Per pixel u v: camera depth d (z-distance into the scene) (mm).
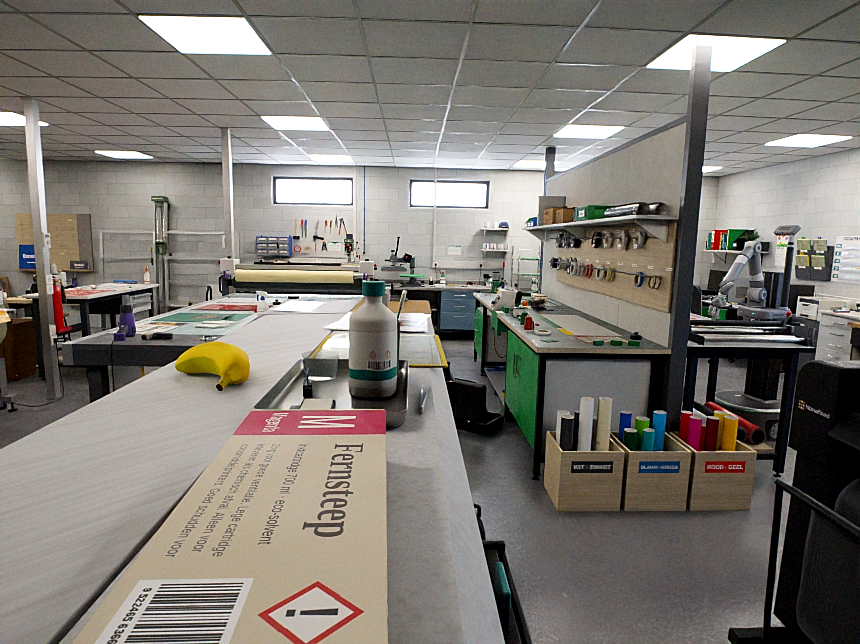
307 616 222
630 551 2690
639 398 3477
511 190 8767
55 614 290
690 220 3243
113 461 500
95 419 622
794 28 2818
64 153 7742
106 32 3090
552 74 3748
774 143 5895
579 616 2208
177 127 5814
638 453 3049
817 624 1645
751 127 5189
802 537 1885
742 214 8197
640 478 3073
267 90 4305
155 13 2819
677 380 3394
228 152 5787
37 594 307
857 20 2682
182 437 562
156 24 2951
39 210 4698
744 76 3652
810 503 1574
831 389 1724
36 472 476
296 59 3543
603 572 2513
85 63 3656
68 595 306
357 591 239
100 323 8873
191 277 8809
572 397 3460
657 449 3296
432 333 1382
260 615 222
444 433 618
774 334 3665
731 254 8477
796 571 1909
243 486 338
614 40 3088
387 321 683
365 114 5085
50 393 4949
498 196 8774
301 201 8805
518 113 4914
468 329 8311
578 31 2963
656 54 3293
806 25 2772
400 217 8774
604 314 4572
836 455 1672
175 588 237
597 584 2422
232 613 223
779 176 7351
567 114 4901
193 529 286
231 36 3125
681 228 3258
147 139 6555
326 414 482
